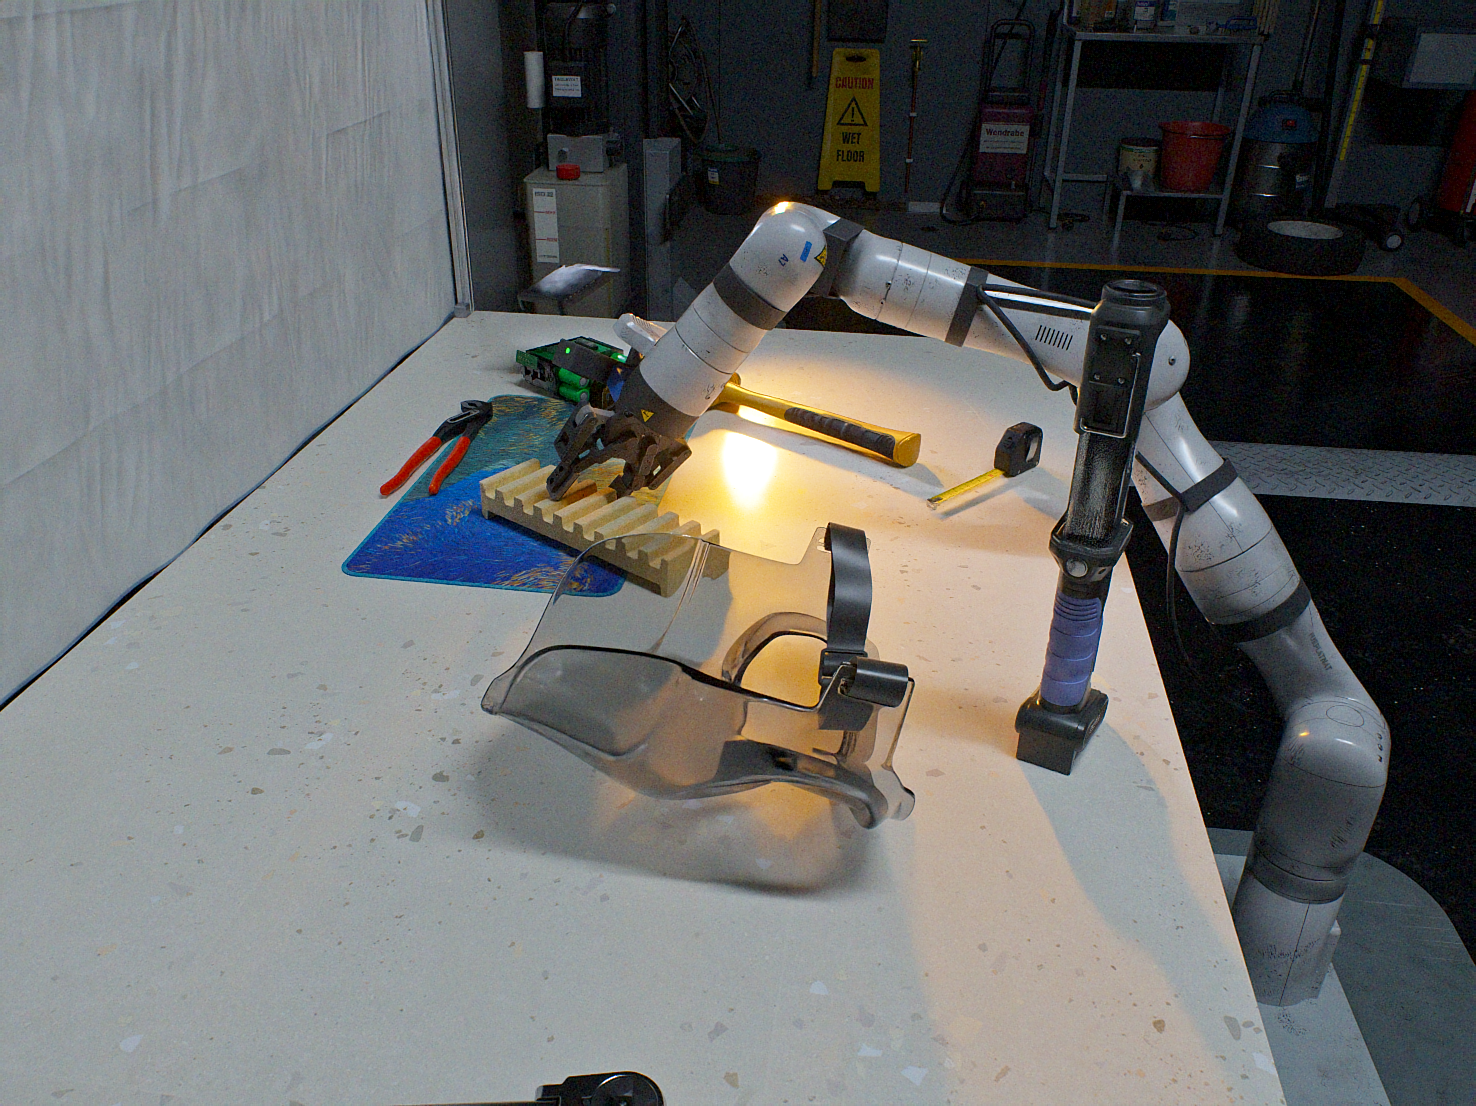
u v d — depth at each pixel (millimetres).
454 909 741
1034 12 5351
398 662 977
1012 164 5376
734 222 5392
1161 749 891
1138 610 1066
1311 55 5308
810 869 776
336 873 766
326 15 1331
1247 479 3017
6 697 924
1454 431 3354
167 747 876
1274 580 1053
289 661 976
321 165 1352
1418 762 2051
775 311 1035
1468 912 1745
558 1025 666
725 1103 624
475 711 920
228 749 875
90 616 1015
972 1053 653
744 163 5387
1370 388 3645
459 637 1011
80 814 811
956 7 5377
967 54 5464
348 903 744
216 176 1144
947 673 975
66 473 969
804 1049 654
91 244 976
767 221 1005
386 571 1105
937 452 1365
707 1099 626
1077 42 4975
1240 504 1055
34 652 949
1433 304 4430
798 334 1728
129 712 913
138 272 1036
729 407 1477
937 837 804
